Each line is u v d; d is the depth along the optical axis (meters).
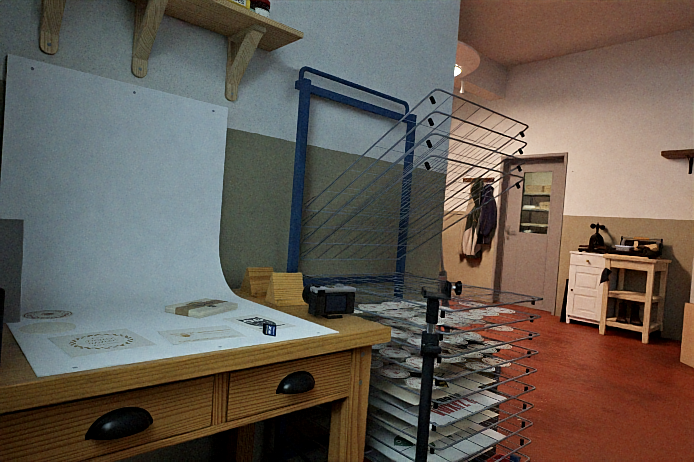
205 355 0.819
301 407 1.018
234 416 0.904
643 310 5.145
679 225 4.933
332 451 1.149
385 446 1.418
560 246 5.844
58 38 1.178
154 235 1.367
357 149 1.926
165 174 1.378
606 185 5.479
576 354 3.982
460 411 1.431
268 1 1.469
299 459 1.821
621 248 5.102
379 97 1.994
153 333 0.926
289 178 1.703
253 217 1.611
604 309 4.910
